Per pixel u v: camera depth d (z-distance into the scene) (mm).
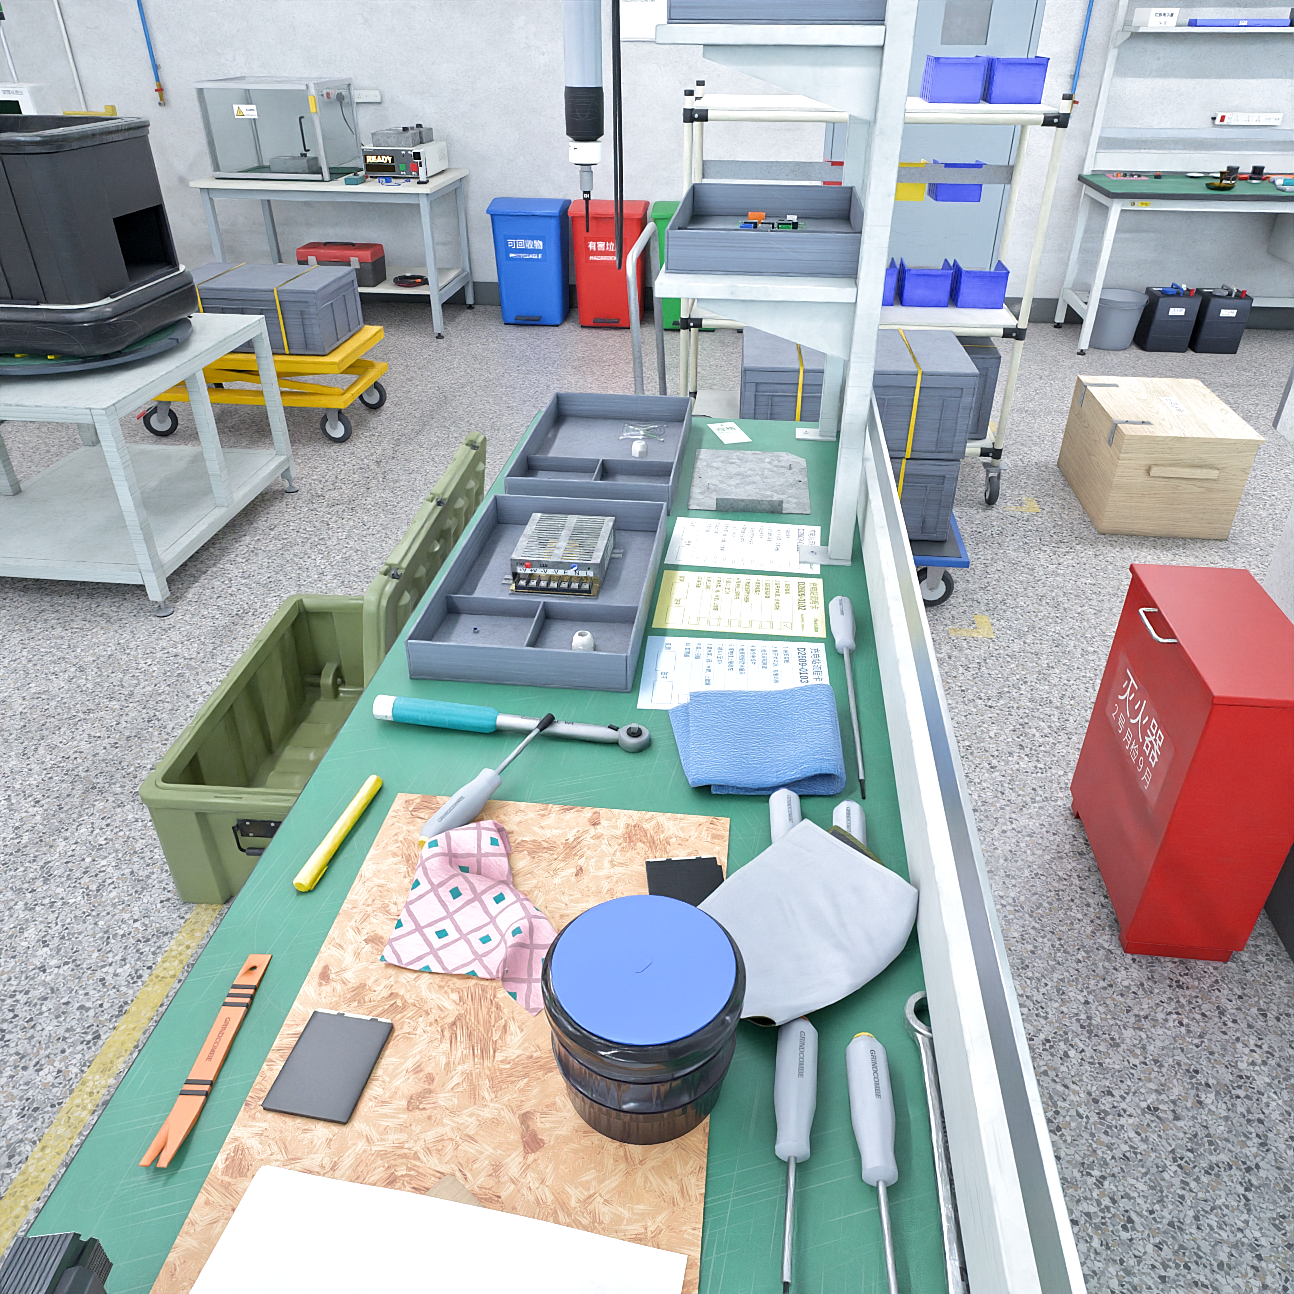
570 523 1361
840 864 839
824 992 735
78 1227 615
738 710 1035
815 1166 649
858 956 764
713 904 814
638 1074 600
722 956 650
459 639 1183
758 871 834
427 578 1761
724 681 1117
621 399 1806
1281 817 1597
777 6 1075
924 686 788
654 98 5122
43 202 2423
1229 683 1514
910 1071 707
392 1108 679
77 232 2491
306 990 761
